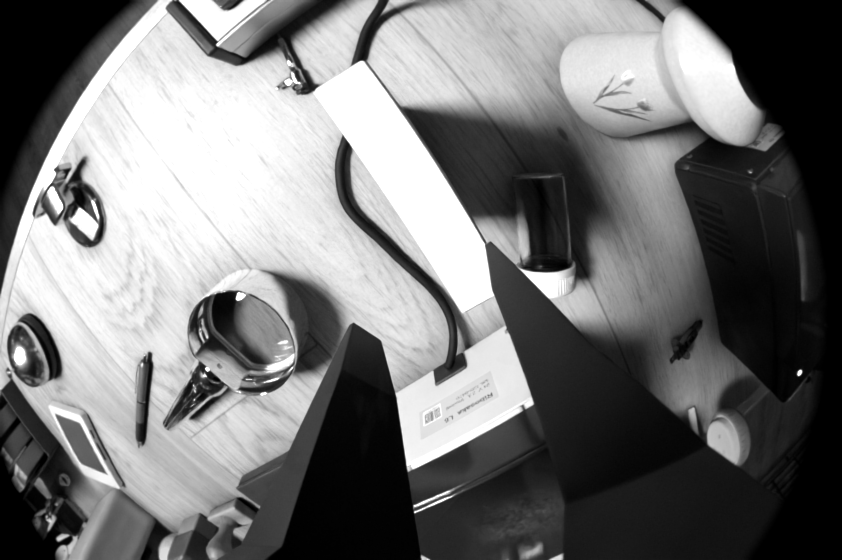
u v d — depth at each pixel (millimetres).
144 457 341
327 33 182
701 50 75
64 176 192
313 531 64
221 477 346
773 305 160
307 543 62
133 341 275
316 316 266
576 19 171
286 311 232
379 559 73
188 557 320
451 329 258
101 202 220
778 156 119
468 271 105
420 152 91
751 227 151
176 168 216
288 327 228
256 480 319
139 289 254
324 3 171
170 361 283
